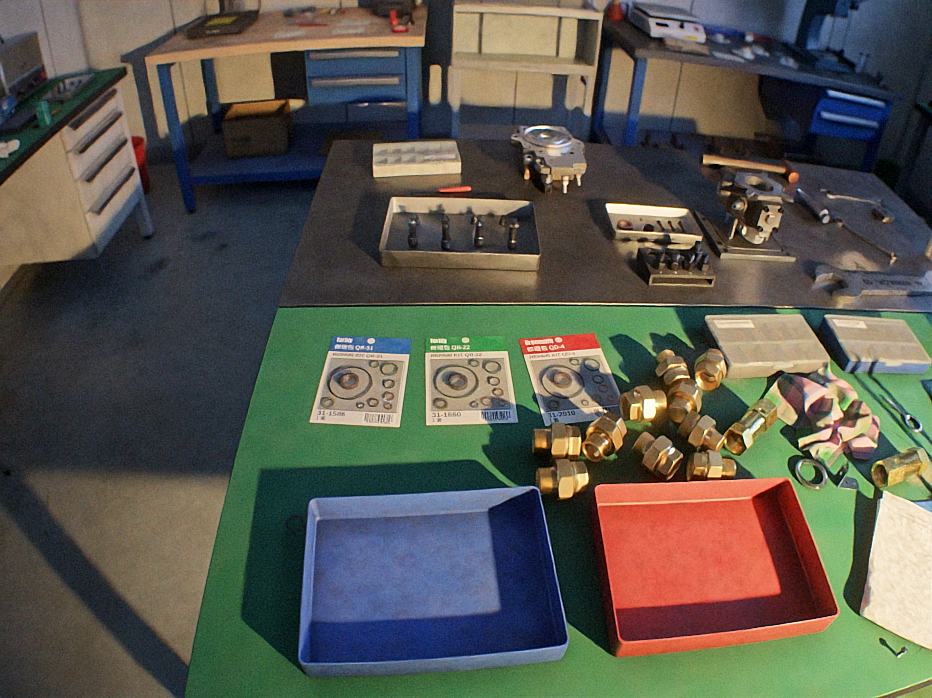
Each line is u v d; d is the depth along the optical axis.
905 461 0.757
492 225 1.237
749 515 0.740
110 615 1.369
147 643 1.331
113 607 1.388
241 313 2.309
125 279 2.460
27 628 1.294
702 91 3.301
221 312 2.310
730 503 0.754
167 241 2.691
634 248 1.202
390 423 0.838
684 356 0.967
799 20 2.995
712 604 0.648
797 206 1.414
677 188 1.422
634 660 0.602
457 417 0.852
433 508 0.729
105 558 1.491
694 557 0.695
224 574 0.652
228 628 0.604
